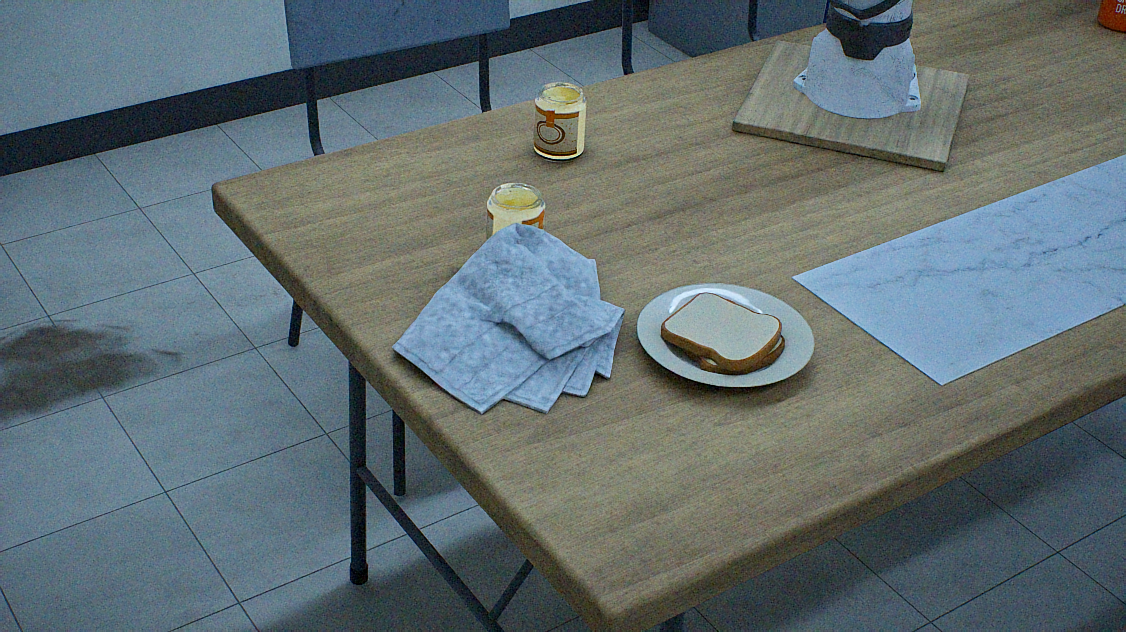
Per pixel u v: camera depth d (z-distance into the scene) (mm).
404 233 1846
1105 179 2039
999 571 2474
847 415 1586
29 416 2690
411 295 1735
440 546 2462
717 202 1944
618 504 1454
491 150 2032
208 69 3549
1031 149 2106
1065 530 2564
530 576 2415
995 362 1678
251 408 2737
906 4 2059
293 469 2604
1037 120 2182
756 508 1458
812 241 1875
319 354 2883
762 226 1899
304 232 1838
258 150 3537
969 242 1886
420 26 2599
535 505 1447
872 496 1489
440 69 3937
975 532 2549
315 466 2613
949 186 2007
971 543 2526
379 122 3681
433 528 2497
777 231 1891
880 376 1646
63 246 3156
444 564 2065
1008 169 2054
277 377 2817
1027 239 1899
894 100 2130
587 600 1358
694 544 1412
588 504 1452
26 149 3385
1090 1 2568
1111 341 1722
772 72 2239
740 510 1455
